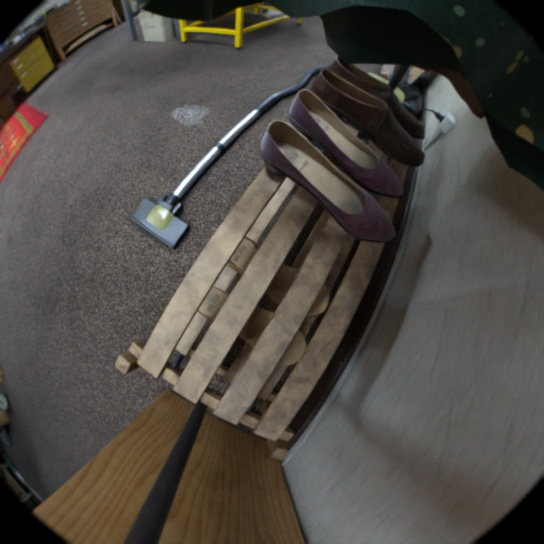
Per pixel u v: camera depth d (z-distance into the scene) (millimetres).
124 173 617
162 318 268
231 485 250
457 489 68
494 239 230
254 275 295
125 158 630
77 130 638
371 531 95
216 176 648
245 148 682
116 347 505
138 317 534
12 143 572
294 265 476
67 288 513
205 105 715
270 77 799
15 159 561
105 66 773
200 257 292
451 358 225
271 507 217
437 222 436
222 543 99
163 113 689
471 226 303
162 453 251
